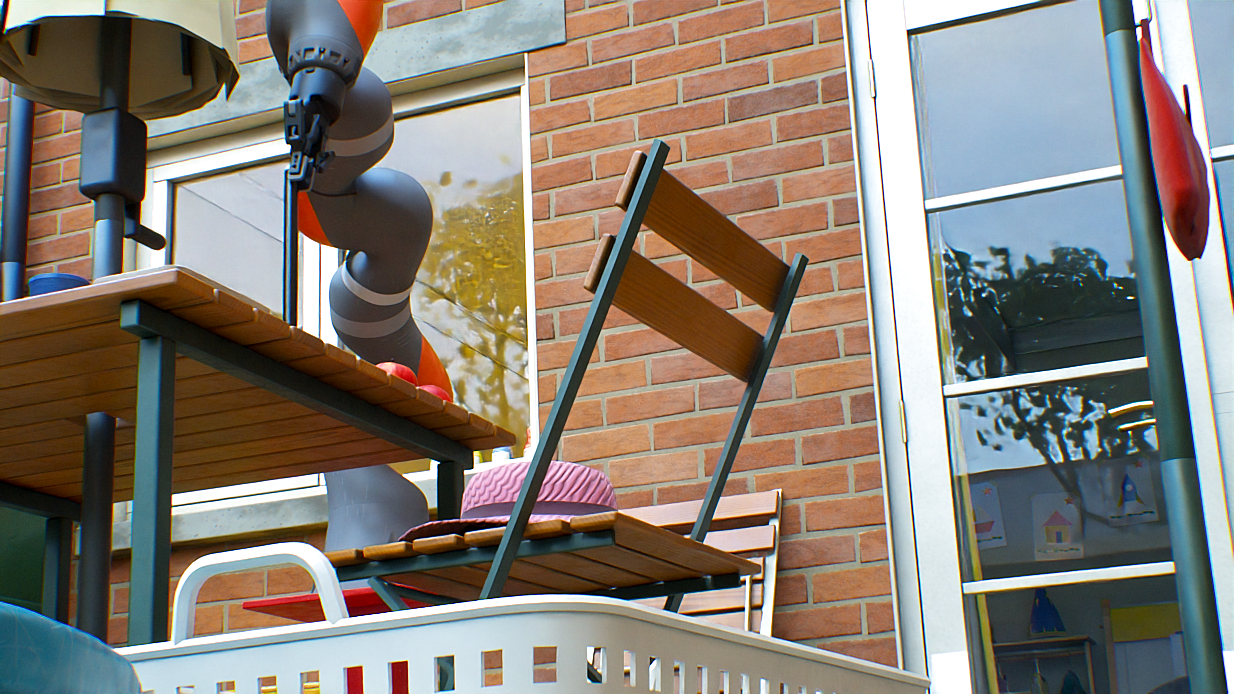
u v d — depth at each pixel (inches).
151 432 72.43
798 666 44.01
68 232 191.53
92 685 23.57
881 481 149.86
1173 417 97.03
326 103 98.04
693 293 76.98
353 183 111.93
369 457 100.09
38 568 171.66
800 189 159.50
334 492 121.15
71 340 77.69
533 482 69.22
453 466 96.50
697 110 165.49
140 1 91.44
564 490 75.17
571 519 68.79
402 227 112.40
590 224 166.85
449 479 96.38
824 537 150.54
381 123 106.55
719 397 157.42
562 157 169.99
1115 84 103.22
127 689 25.67
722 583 79.86
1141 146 101.57
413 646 36.40
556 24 173.58
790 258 158.08
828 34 162.18
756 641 41.72
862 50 161.81
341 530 119.66
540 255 168.08
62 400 86.79
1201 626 93.78
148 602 70.39
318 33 98.86
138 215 95.60
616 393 161.52
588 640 35.57
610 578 79.83
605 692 35.65
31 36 97.49
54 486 103.86
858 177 157.48
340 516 120.20
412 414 91.70
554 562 75.47
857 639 147.32
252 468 101.45
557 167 169.80
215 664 38.74
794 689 43.67
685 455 157.32
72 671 22.86
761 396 155.92
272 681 167.72
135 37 102.87
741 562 78.40
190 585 39.22
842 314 154.90
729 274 79.24
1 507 168.07
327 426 93.29
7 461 97.61
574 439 161.83
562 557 74.44
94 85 100.98
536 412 163.99
